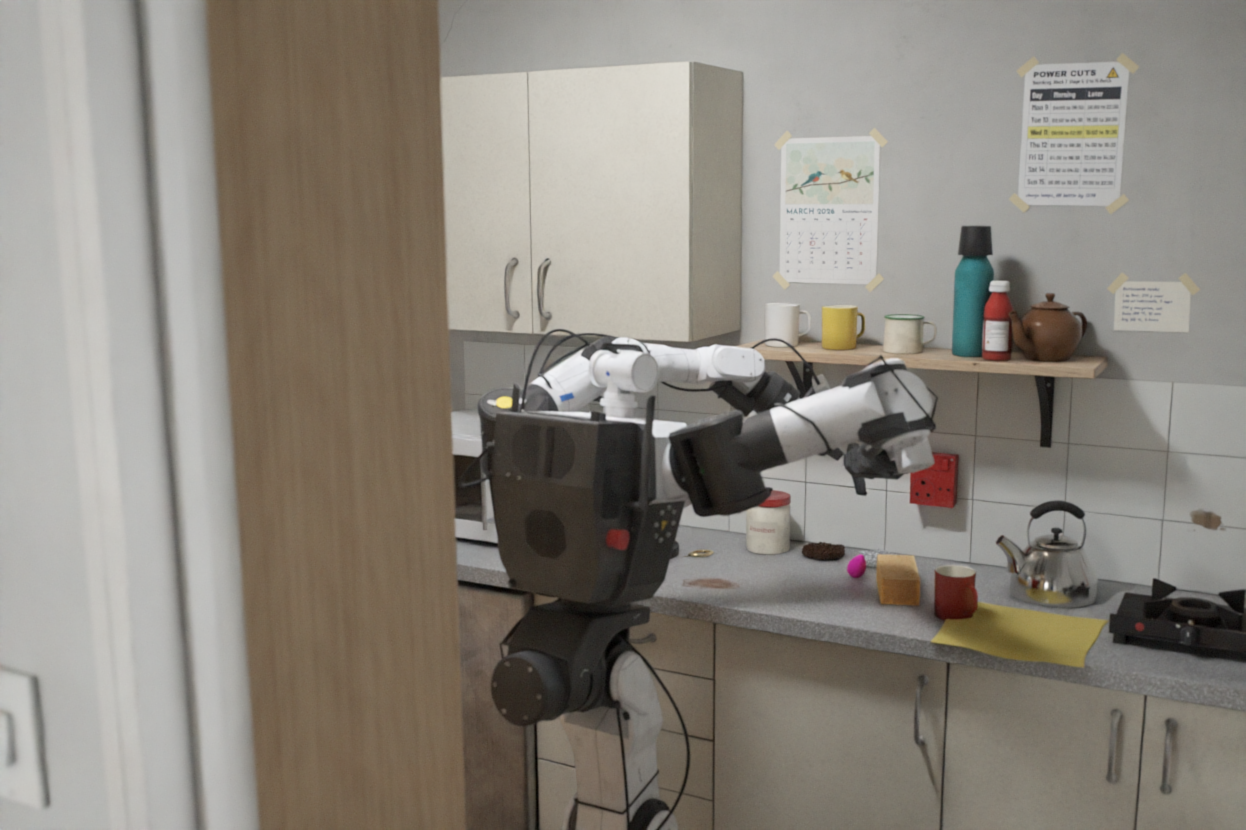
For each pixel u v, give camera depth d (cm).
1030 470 277.9
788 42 289.4
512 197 297.2
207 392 100.6
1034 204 268.8
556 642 196.8
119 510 94.1
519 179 295.4
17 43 91.8
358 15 125.4
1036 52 263.8
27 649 103.2
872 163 284.4
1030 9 262.9
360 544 132.2
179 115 94.4
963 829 245.7
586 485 188.4
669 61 304.6
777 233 298.3
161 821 99.7
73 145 90.1
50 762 104.2
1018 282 273.2
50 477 98.1
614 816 215.6
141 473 95.3
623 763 205.3
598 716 215.8
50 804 105.2
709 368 238.8
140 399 94.7
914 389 193.6
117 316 92.2
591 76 281.9
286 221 118.8
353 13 124.7
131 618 95.6
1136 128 256.8
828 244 292.5
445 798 149.8
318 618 127.2
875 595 265.4
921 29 274.5
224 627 104.2
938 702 244.0
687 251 277.4
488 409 214.9
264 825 122.5
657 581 206.5
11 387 98.6
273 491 120.1
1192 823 224.3
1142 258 260.3
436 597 145.1
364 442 131.5
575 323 294.4
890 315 278.6
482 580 288.5
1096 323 266.8
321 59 121.2
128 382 93.6
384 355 133.3
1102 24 256.7
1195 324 257.4
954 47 271.7
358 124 126.7
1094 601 258.3
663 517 201.8
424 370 139.7
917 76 276.5
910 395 192.2
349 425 129.2
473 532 305.7
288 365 120.5
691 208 276.8
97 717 100.1
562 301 295.1
